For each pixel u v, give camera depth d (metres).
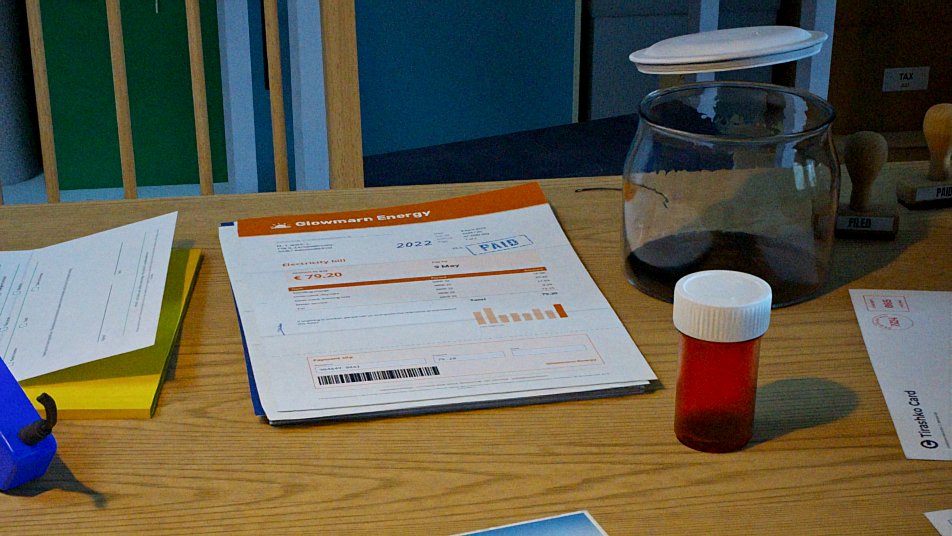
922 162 1.301
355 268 1.124
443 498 0.878
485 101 3.142
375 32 3.072
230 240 1.176
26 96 3.286
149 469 0.912
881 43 3.415
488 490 0.884
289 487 0.892
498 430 0.941
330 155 1.652
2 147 3.257
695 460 0.906
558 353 1.005
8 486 0.887
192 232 1.212
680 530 0.845
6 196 3.237
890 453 0.908
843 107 3.466
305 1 2.416
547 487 0.885
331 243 1.164
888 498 0.867
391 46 3.085
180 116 3.212
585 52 3.480
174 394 0.989
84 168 3.246
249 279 1.112
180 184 3.271
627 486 0.884
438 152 2.885
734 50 1.023
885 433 0.927
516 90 3.137
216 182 3.274
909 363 0.998
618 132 2.953
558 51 3.110
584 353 1.004
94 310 1.046
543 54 3.111
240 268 1.131
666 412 0.955
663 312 1.072
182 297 1.096
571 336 1.025
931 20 3.399
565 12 3.080
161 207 1.257
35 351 1.015
